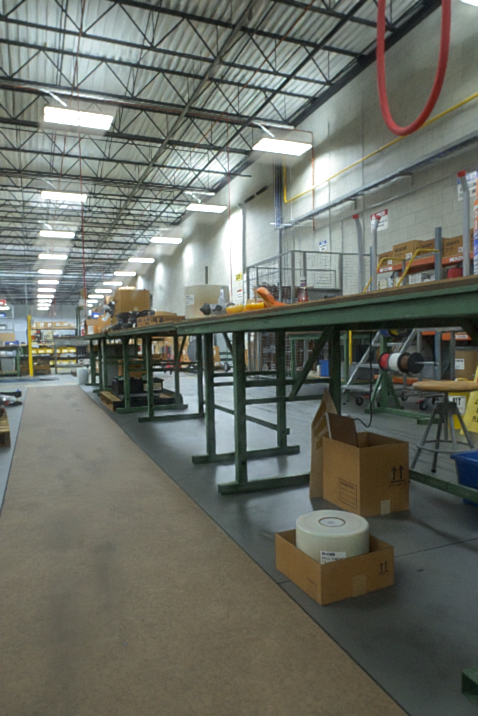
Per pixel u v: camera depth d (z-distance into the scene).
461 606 1.415
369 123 9.458
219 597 1.484
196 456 3.107
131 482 2.722
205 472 2.914
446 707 1.032
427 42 8.021
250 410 5.423
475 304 0.872
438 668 1.154
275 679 1.121
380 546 1.594
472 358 6.721
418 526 2.016
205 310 2.269
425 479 2.145
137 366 7.417
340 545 1.491
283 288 10.109
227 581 1.581
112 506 2.330
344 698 1.058
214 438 3.145
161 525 2.075
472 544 1.832
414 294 0.989
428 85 8.033
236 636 1.287
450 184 7.684
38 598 1.501
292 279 8.120
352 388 5.390
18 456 3.415
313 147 11.354
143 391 6.175
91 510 2.280
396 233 8.864
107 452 3.479
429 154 7.696
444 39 0.965
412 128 1.065
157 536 1.959
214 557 1.758
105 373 7.151
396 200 8.834
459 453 2.312
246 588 1.534
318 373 6.998
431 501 2.317
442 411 2.562
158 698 1.070
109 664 1.186
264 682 1.112
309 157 11.532
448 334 6.973
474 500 1.906
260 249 14.199
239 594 1.499
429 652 1.213
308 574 1.489
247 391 7.420
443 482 2.050
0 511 2.304
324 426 2.448
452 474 2.759
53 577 1.634
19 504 2.389
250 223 14.786
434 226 8.020
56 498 2.469
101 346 8.364
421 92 8.181
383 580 1.527
